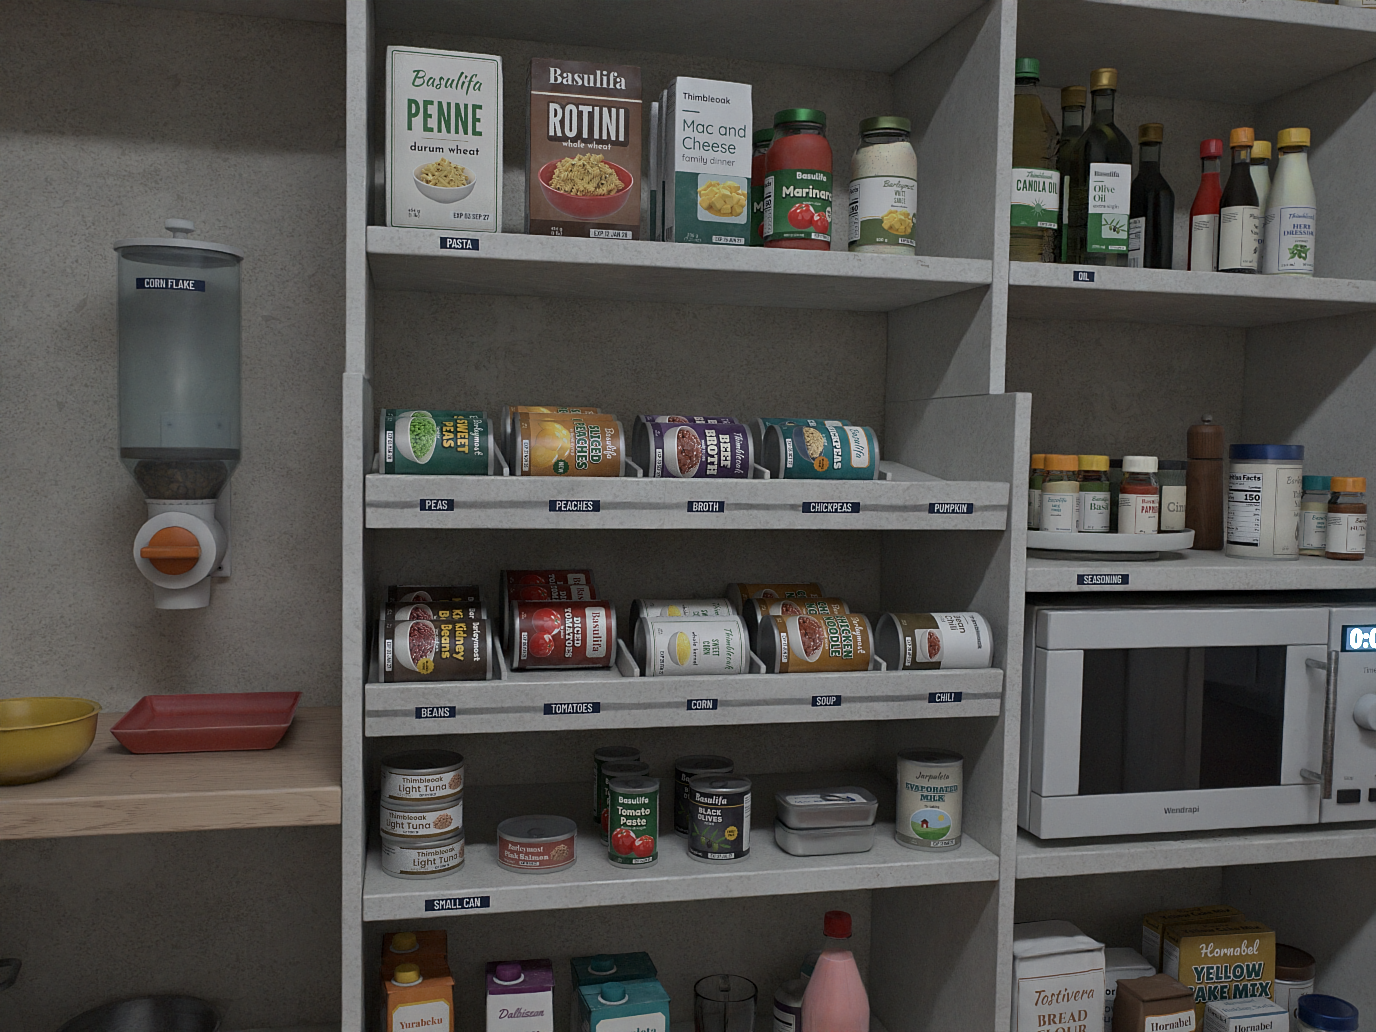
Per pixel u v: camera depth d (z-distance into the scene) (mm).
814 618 1327
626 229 1324
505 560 1595
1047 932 1477
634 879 1268
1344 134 1620
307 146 1511
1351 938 1602
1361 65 1591
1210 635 1405
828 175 1370
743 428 1290
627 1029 1310
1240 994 1543
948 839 1372
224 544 1439
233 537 1520
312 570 1543
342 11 1462
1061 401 1753
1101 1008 1450
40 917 1498
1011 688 1347
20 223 1446
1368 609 1450
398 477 1192
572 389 1600
